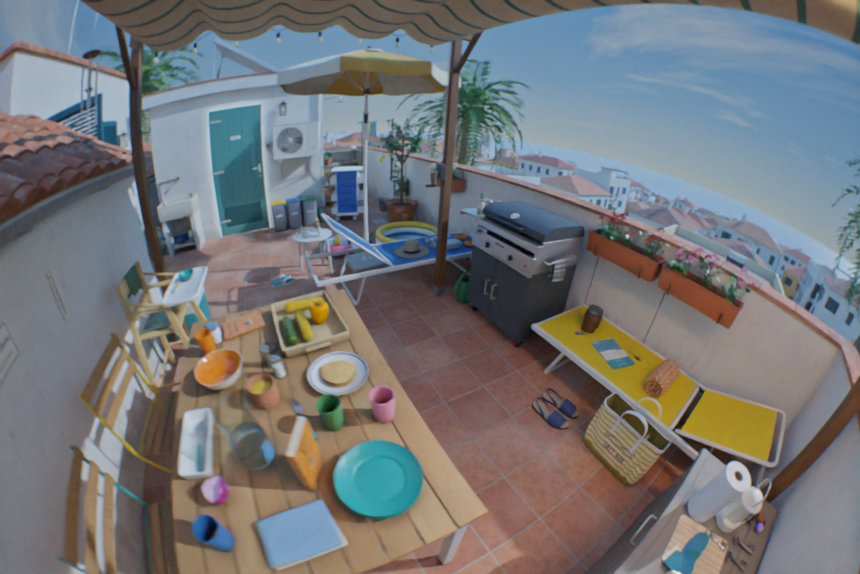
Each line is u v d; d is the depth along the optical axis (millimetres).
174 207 3115
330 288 2938
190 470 556
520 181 2893
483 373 2083
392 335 2381
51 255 555
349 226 4637
